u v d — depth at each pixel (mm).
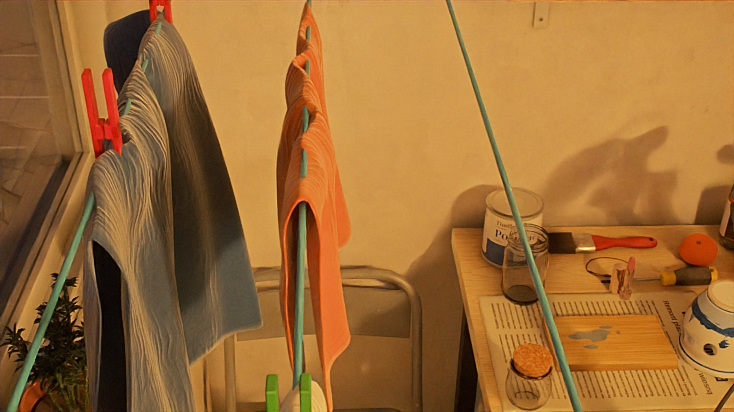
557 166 1802
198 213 793
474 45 1654
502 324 1597
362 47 1647
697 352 1493
